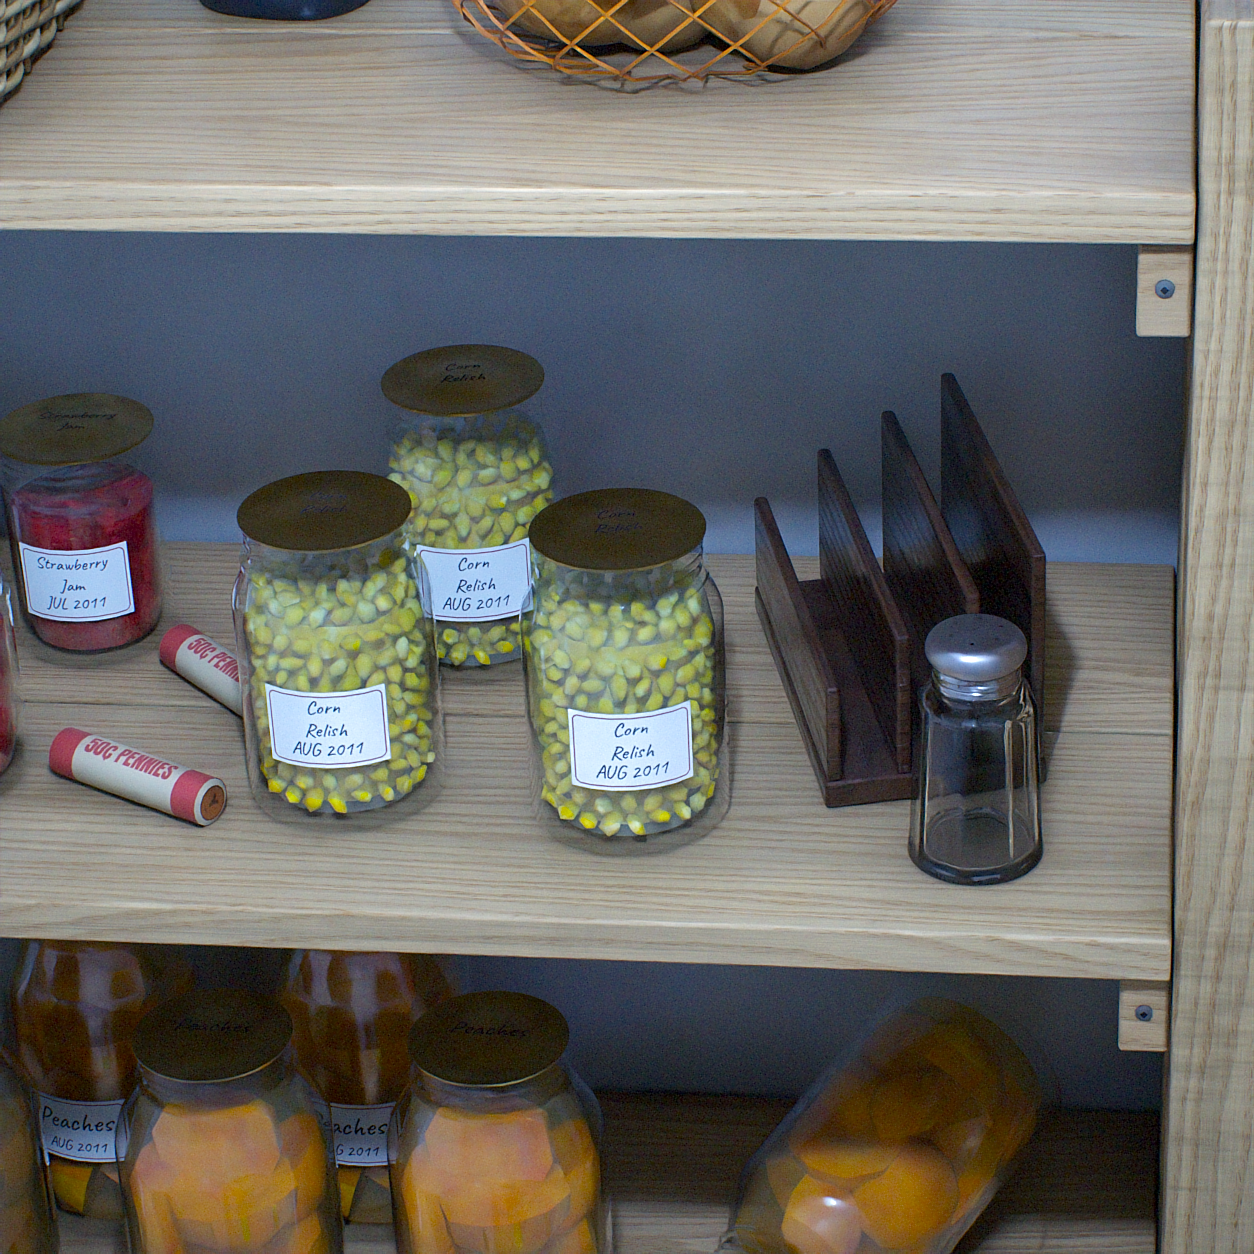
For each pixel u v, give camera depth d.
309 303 1.663
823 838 1.478
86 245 1.663
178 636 1.604
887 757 1.505
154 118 1.361
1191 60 1.369
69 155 1.333
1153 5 1.421
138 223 1.315
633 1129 1.816
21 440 1.594
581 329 1.652
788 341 1.642
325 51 1.415
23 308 1.682
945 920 1.424
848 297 1.628
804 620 1.518
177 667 1.602
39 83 1.398
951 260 1.614
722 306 1.638
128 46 1.429
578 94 1.365
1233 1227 1.470
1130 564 1.665
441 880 1.463
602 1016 1.831
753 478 1.677
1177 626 1.584
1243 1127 1.447
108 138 1.346
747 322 1.640
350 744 1.474
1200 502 1.319
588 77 1.379
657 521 1.447
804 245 1.619
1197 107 1.469
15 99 1.384
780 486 1.677
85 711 1.590
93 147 1.339
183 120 1.358
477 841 1.487
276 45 1.423
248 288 1.663
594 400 1.668
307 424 1.693
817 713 1.497
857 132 1.321
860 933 1.421
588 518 1.451
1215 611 1.339
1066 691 1.570
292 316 1.667
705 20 1.367
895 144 1.309
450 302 1.654
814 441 1.664
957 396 1.578
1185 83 1.349
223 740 1.564
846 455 1.666
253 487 1.712
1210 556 1.329
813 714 1.508
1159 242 1.270
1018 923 1.420
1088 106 1.333
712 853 1.472
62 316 1.682
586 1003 1.829
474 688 1.593
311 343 1.672
